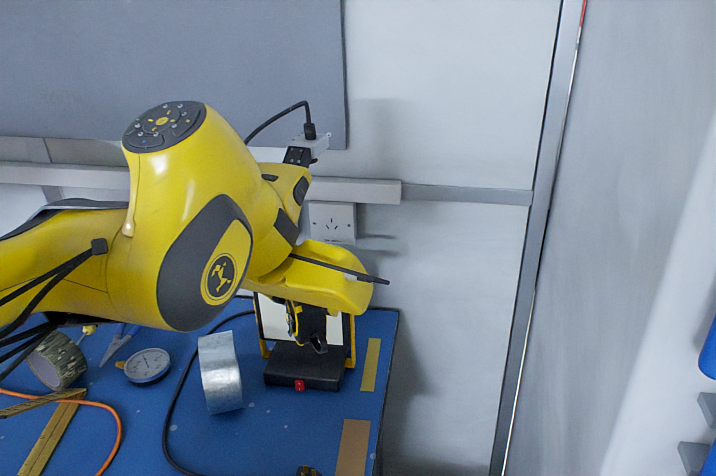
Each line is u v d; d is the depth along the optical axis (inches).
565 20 33.98
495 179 40.26
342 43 36.45
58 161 45.73
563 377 33.05
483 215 41.91
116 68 39.82
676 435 22.38
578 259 31.29
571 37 34.42
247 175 18.54
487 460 56.02
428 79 37.34
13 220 49.85
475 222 42.33
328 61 37.07
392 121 39.27
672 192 18.76
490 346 48.35
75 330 46.03
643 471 23.75
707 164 16.73
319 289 21.90
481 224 42.33
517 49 35.44
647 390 21.43
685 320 19.54
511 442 52.93
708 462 20.60
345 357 40.98
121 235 16.57
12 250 16.31
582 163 31.85
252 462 34.85
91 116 42.18
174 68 39.10
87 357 43.27
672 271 18.76
